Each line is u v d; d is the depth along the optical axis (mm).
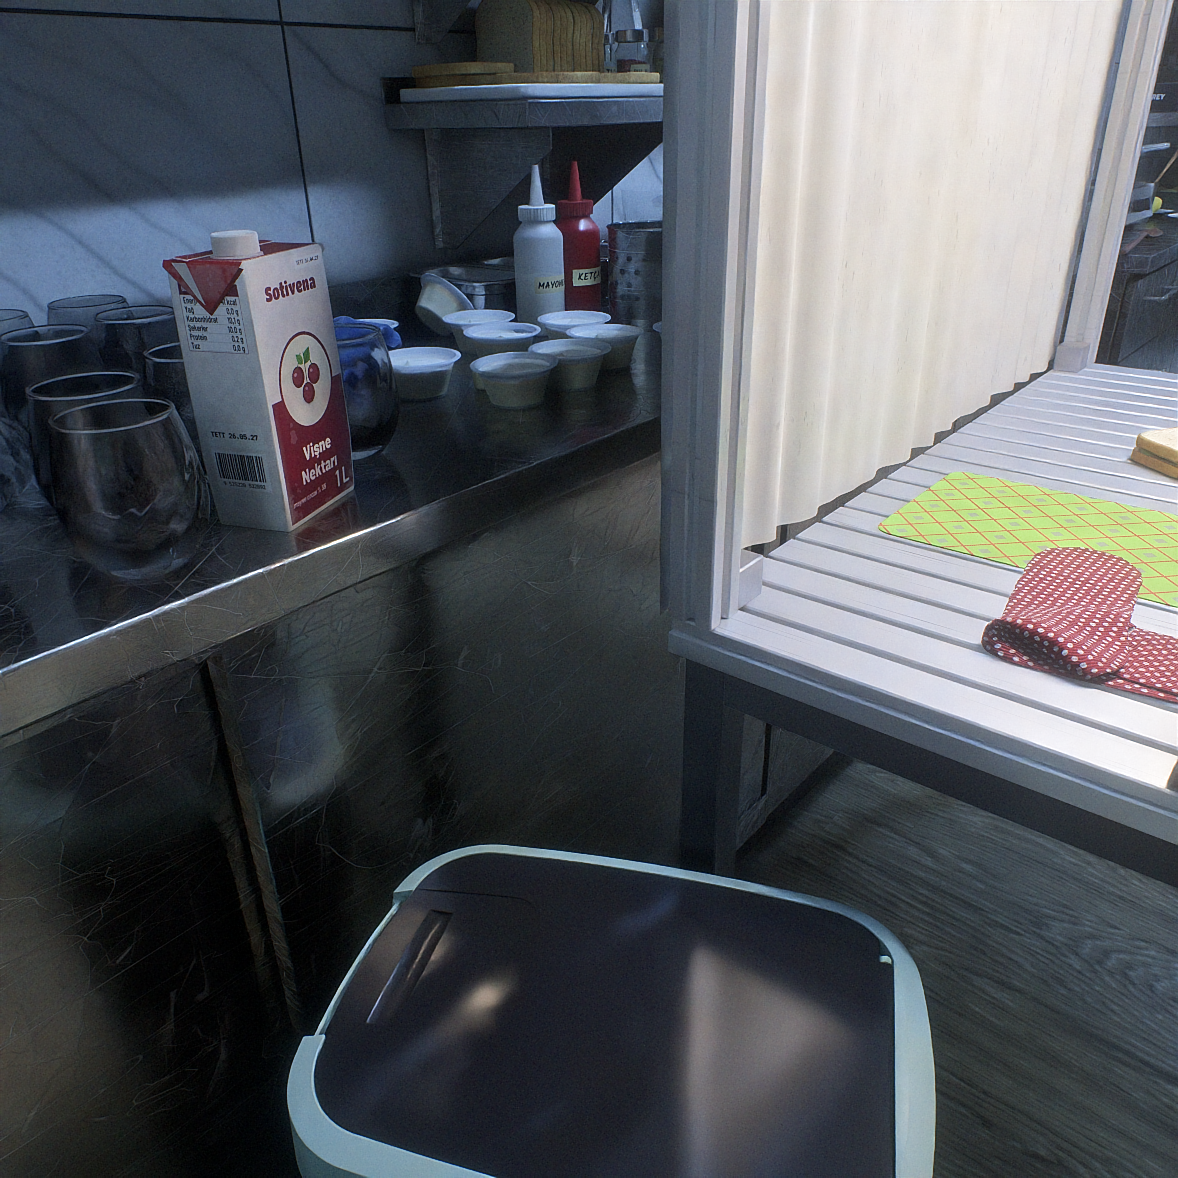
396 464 797
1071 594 775
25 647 535
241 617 618
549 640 930
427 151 1310
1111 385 1336
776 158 733
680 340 659
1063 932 1441
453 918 701
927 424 1107
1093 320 1396
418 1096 575
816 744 1542
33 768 612
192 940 746
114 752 651
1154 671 664
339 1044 610
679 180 615
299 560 640
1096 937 1431
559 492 826
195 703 689
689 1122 552
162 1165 787
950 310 1054
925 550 863
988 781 640
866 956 659
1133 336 2281
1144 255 2124
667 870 743
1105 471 1034
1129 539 872
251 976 803
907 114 865
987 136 1023
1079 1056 1255
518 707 923
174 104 1049
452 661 833
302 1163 576
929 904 1497
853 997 627
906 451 1070
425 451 826
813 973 645
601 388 997
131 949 706
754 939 672
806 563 844
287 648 695
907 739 657
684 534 719
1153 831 569
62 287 1015
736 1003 623
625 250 1205
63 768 627
